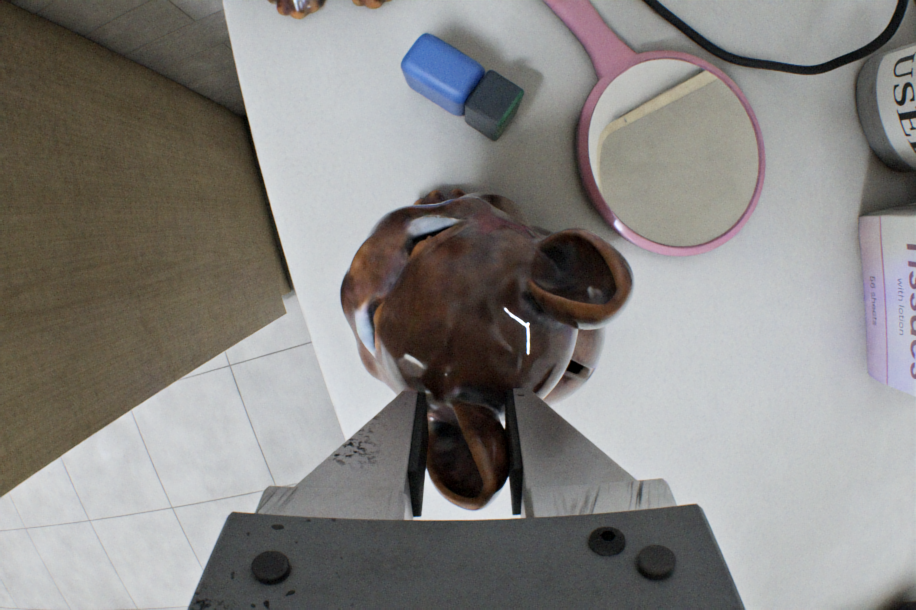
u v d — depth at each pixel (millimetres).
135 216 579
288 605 70
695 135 282
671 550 77
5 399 311
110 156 541
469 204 163
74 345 417
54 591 1257
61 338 400
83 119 491
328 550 81
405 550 81
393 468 117
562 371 157
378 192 293
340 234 296
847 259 304
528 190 295
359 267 156
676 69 277
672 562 73
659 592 70
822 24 282
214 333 725
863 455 325
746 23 283
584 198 296
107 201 522
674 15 277
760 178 285
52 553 1237
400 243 155
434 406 151
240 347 1164
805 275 305
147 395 517
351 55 283
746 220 289
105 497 1211
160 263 618
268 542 82
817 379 315
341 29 280
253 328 877
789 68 273
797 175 296
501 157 292
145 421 1183
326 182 292
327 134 288
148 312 564
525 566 77
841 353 313
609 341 307
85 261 462
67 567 1243
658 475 320
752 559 332
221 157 912
